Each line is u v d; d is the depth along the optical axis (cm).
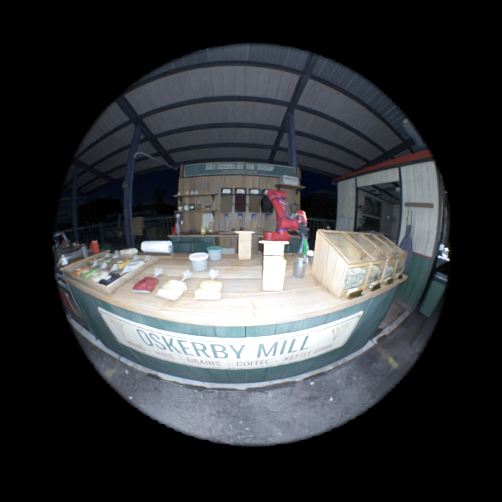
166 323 35.5
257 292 48.5
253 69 116.3
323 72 91.7
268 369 49.2
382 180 135.7
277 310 37.7
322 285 52.0
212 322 33.1
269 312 36.8
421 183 63.3
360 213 291.3
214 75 124.4
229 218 229.3
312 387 48.9
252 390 52.2
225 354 40.2
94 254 66.9
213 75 123.8
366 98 110.3
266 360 44.0
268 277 48.3
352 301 38.3
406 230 100.2
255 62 94.2
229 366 43.3
